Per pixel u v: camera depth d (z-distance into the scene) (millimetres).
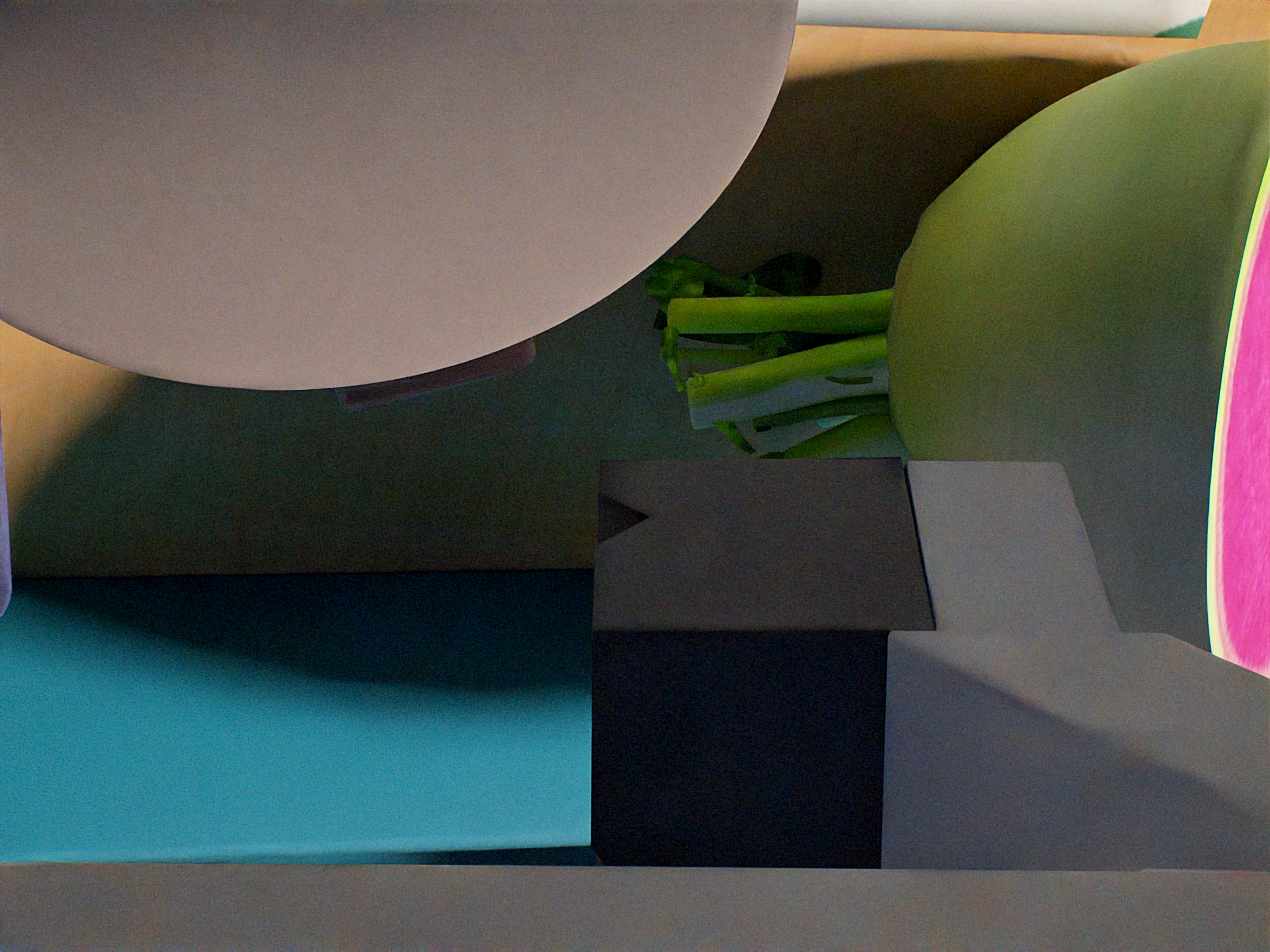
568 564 488
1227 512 396
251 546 473
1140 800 83
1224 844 81
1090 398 394
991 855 90
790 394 429
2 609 402
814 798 95
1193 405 387
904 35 431
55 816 439
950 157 447
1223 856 81
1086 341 394
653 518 101
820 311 431
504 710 465
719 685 94
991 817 89
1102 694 87
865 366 429
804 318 432
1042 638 92
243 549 474
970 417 409
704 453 477
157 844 438
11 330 438
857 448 436
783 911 58
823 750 94
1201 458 388
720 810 95
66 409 449
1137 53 441
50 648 460
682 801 95
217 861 515
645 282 445
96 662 459
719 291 448
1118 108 407
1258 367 398
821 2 425
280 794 448
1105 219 396
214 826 442
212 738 453
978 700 89
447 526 478
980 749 89
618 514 103
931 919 57
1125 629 406
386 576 480
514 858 527
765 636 93
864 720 94
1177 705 86
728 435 429
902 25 430
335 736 457
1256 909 58
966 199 418
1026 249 403
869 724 94
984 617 93
